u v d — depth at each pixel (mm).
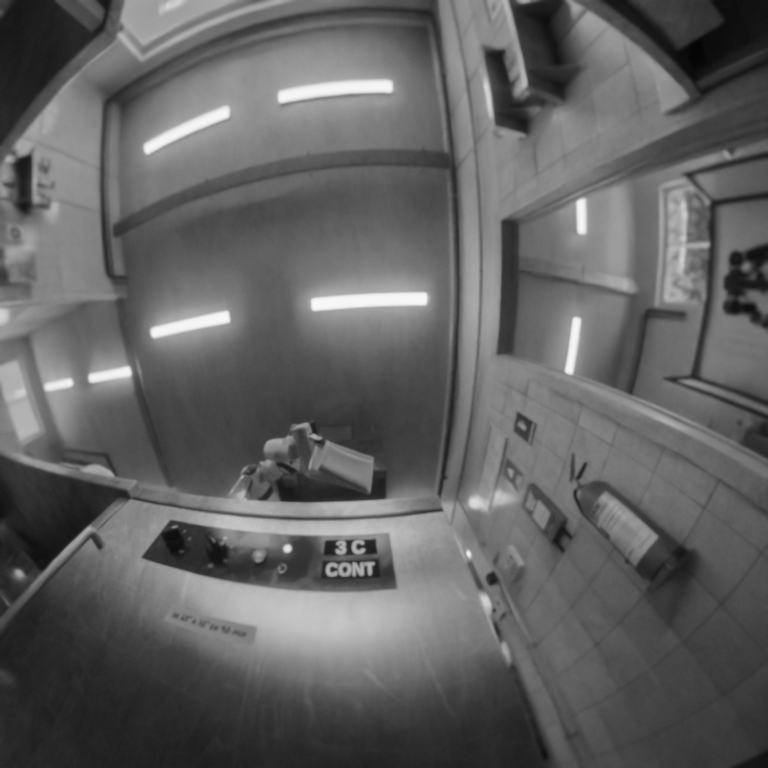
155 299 2244
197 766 79
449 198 1872
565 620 692
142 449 2940
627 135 306
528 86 489
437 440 2737
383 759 100
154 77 1246
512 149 912
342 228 2043
